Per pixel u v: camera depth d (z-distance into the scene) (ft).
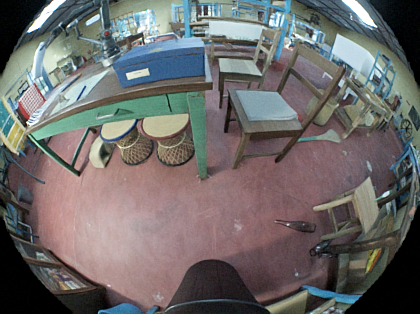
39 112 1.208
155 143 3.756
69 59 12.871
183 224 2.502
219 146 3.688
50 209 2.015
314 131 4.080
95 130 4.005
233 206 2.739
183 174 3.204
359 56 3.179
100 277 1.304
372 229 1.066
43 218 1.652
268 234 2.302
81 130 4.213
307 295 0.845
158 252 2.082
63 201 2.366
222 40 5.743
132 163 3.281
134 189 2.924
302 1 9.522
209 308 0.442
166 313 0.387
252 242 2.230
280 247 2.076
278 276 1.623
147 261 1.916
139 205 2.696
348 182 2.765
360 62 3.347
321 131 4.095
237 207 2.722
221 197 2.869
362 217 0.978
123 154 3.176
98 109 1.224
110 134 2.441
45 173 2.800
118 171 3.192
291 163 3.333
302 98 5.391
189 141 3.498
